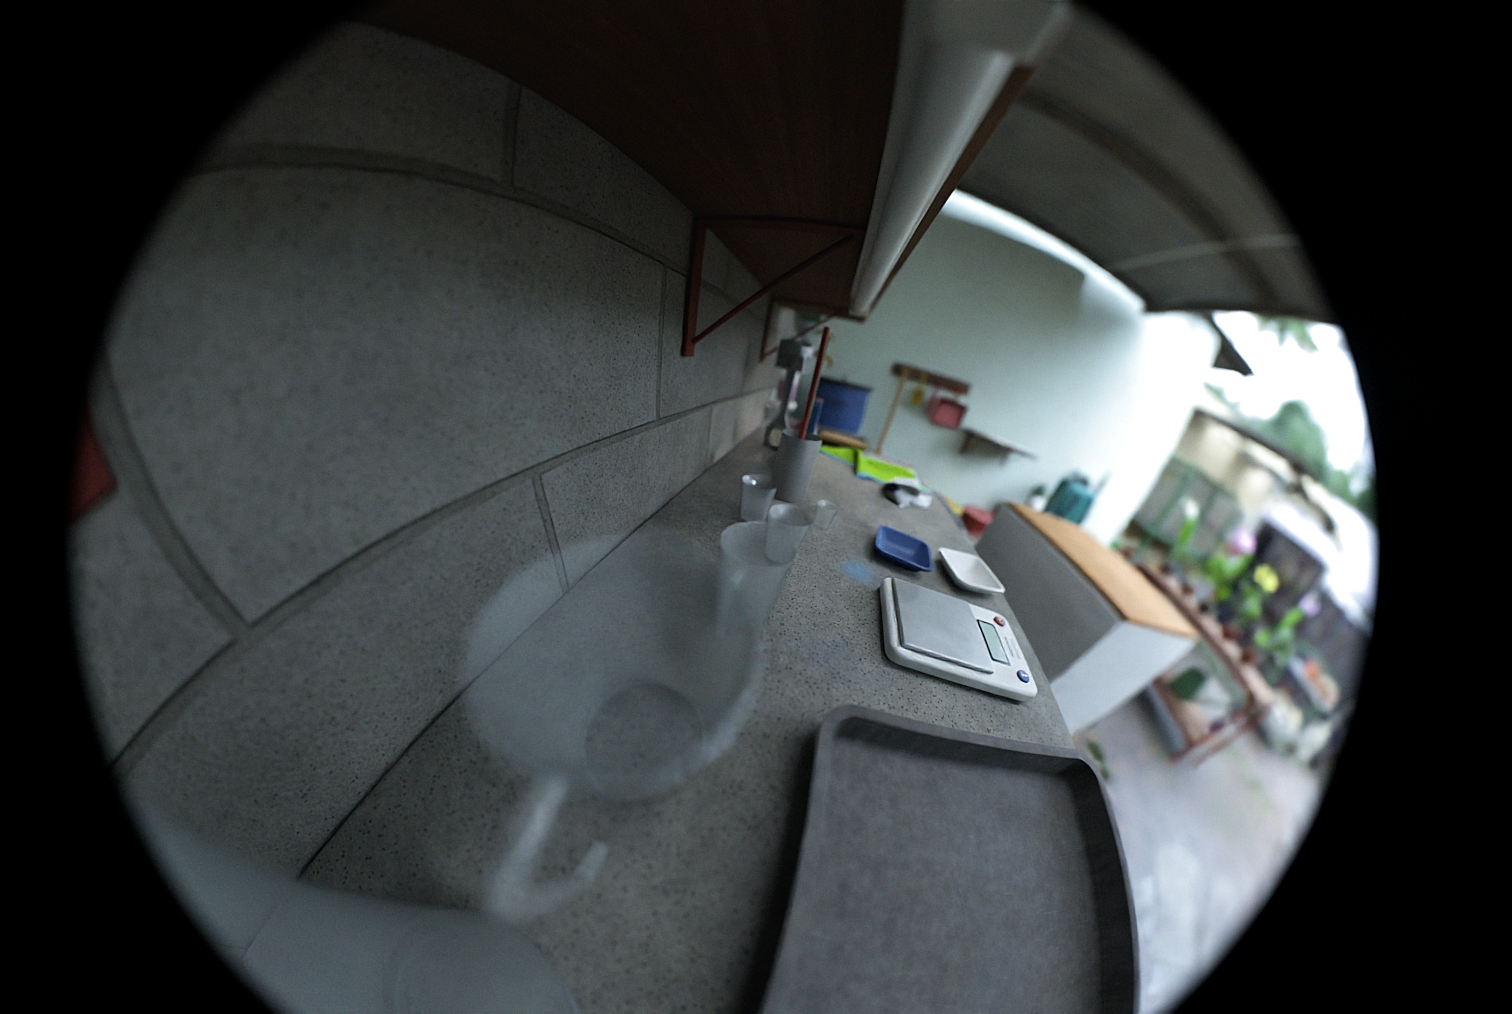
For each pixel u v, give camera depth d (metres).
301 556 0.077
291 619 0.074
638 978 0.071
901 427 1.944
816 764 0.157
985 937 0.073
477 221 0.098
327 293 0.055
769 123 0.105
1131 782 0.582
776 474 0.520
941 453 1.925
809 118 0.095
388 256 0.071
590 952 0.078
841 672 0.252
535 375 0.185
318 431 0.075
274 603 0.066
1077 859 0.093
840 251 0.302
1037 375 1.384
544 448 0.218
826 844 0.137
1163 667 0.501
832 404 1.619
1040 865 0.100
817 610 0.316
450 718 0.164
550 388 0.202
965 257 1.208
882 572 0.390
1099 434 1.386
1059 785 0.146
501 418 0.172
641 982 0.070
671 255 0.267
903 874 0.118
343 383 0.079
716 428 0.610
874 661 0.265
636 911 0.101
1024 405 1.517
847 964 0.078
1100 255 0.768
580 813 0.140
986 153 0.636
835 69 0.055
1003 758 0.163
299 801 0.060
